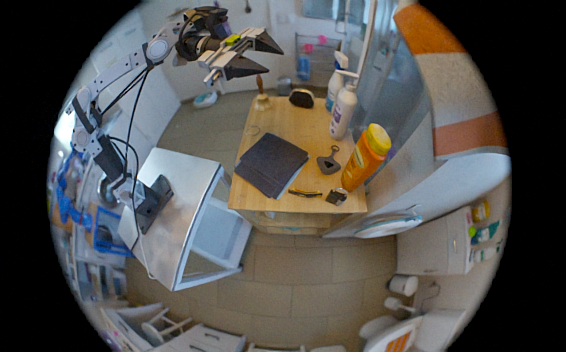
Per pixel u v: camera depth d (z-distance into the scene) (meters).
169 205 0.402
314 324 0.822
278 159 0.438
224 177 0.504
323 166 0.437
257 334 0.798
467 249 0.237
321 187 0.424
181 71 1.439
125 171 0.249
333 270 1.005
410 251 0.776
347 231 0.809
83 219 0.361
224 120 1.709
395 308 0.656
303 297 0.935
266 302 0.930
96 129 0.108
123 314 0.327
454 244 0.342
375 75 0.879
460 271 0.233
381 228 0.402
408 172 0.240
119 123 0.891
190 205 0.399
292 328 0.819
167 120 1.816
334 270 1.005
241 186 0.438
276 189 0.417
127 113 0.973
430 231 0.603
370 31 0.251
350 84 0.309
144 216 0.379
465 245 0.260
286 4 0.679
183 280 0.373
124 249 0.947
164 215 0.389
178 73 1.456
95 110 0.089
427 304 0.488
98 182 0.708
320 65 1.499
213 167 0.446
